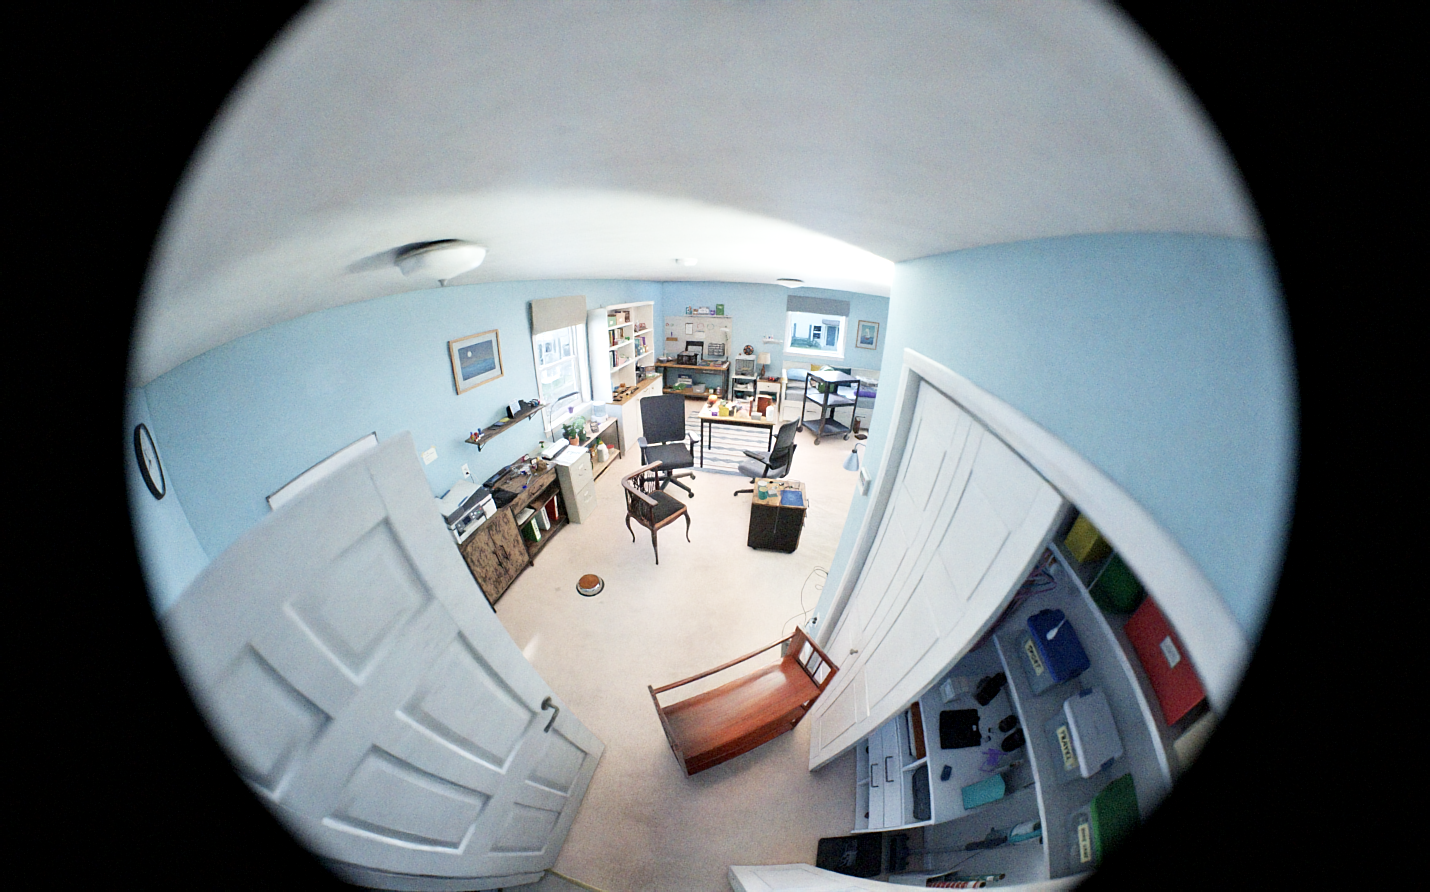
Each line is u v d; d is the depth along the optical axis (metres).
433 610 0.481
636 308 5.290
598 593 2.402
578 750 1.008
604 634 2.050
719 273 3.332
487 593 1.971
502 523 2.200
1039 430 0.379
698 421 5.827
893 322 1.206
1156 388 0.142
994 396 0.529
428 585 0.482
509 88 0.139
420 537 0.478
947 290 0.738
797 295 5.962
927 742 0.678
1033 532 0.400
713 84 0.181
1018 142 0.138
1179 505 0.094
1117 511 0.191
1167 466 0.121
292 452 0.796
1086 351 0.273
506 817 0.433
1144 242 0.115
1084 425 0.282
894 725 0.961
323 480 0.279
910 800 0.574
